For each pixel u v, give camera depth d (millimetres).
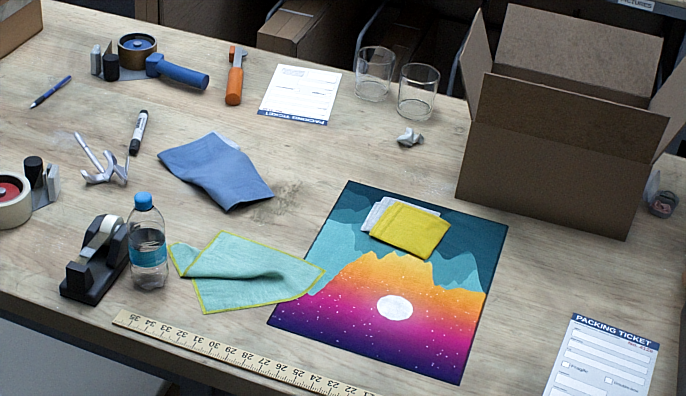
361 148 1726
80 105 1788
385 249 1486
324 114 1815
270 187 1607
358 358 1286
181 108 1802
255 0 3060
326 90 1893
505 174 1553
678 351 1329
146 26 2084
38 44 1985
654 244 1541
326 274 1427
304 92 1881
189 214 1530
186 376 1288
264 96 1857
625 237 1536
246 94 1862
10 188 1491
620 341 1340
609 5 2915
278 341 1304
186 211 1536
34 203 1523
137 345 1292
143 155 1662
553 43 1674
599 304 1407
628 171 1467
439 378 1262
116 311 1332
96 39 2018
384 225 1516
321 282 1411
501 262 1478
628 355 1316
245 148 1701
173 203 1552
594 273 1468
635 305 1409
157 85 1869
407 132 1745
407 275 1437
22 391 1983
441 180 1657
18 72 1880
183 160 1639
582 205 1532
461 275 1444
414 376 1264
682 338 1323
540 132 1482
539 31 1681
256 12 3094
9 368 2035
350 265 1448
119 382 2027
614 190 1495
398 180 1649
